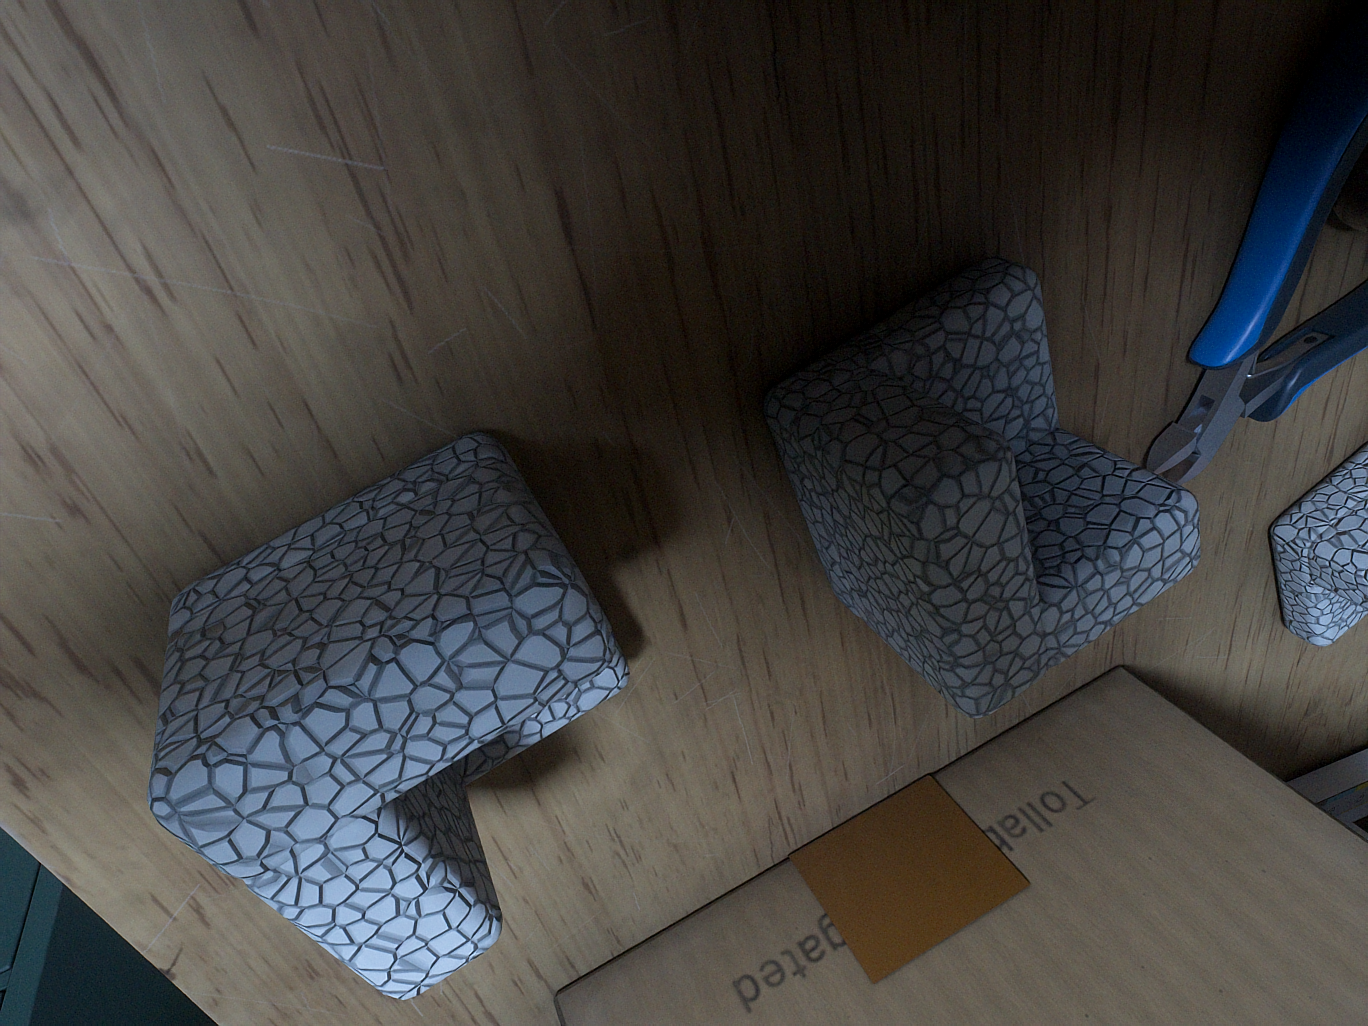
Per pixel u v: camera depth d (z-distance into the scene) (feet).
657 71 0.433
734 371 0.530
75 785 0.478
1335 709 1.135
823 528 0.565
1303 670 1.044
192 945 0.559
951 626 0.471
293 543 0.437
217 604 0.420
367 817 0.368
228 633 0.393
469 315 0.449
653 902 0.735
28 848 0.485
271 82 0.371
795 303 0.526
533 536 0.372
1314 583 0.859
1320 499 0.842
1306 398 0.789
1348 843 0.676
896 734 0.767
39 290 0.371
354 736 0.343
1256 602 0.923
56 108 0.347
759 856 0.767
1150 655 0.884
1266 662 0.996
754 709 0.676
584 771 0.632
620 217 0.458
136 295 0.386
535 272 0.453
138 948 0.545
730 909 0.752
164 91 0.358
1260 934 0.639
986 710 0.517
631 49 0.423
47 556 0.420
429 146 0.406
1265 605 0.934
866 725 0.744
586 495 0.527
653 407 0.518
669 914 0.752
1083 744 0.798
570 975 0.734
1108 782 0.762
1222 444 0.770
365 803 0.360
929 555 0.439
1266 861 0.678
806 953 0.705
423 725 0.354
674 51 0.432
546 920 0.690
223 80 0.364
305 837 0.355
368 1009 0.653
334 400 0.441
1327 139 0.591
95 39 0.343
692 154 0.459
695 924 0.749
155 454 0.418
